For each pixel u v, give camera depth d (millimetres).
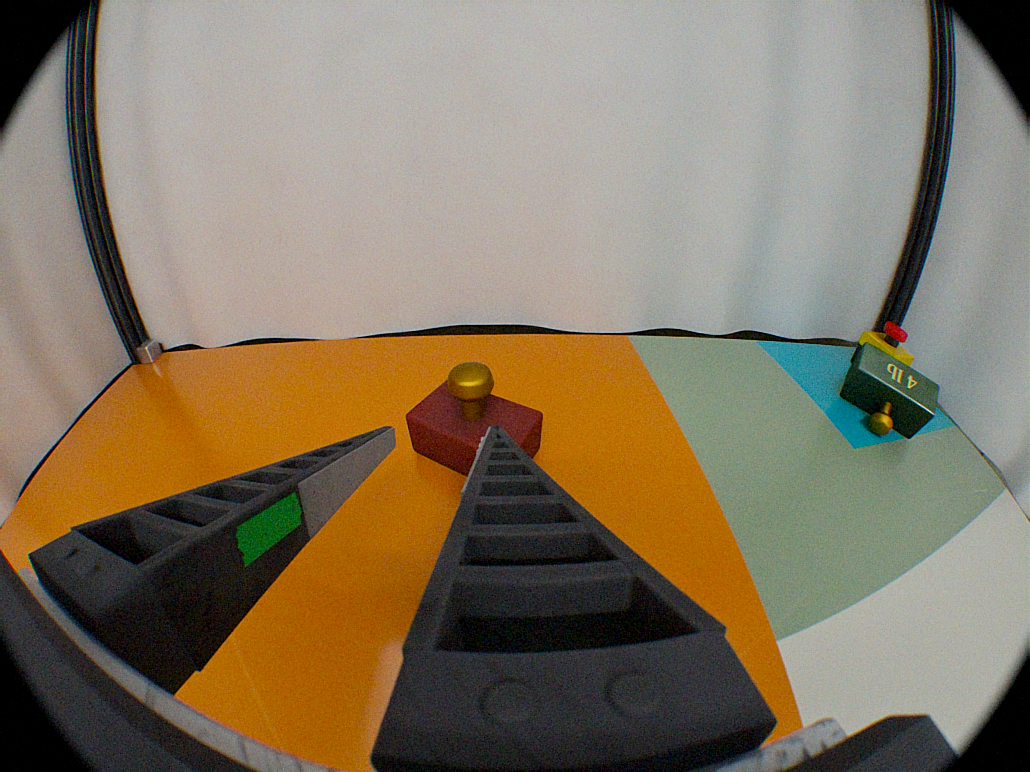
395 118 267
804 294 385
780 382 334
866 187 292
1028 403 135
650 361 359
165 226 276
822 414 288
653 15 203
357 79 235
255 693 105
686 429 274
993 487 164
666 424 279
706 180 314
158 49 141
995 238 160
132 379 317
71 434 218
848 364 376
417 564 181
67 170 156
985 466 191
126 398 283
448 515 209
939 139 185
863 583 144
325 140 262
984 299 202
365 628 147
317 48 204
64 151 138
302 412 282
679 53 229
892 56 162
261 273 343
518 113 279
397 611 157
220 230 306
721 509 209
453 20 216
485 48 237
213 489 63
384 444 129
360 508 209
